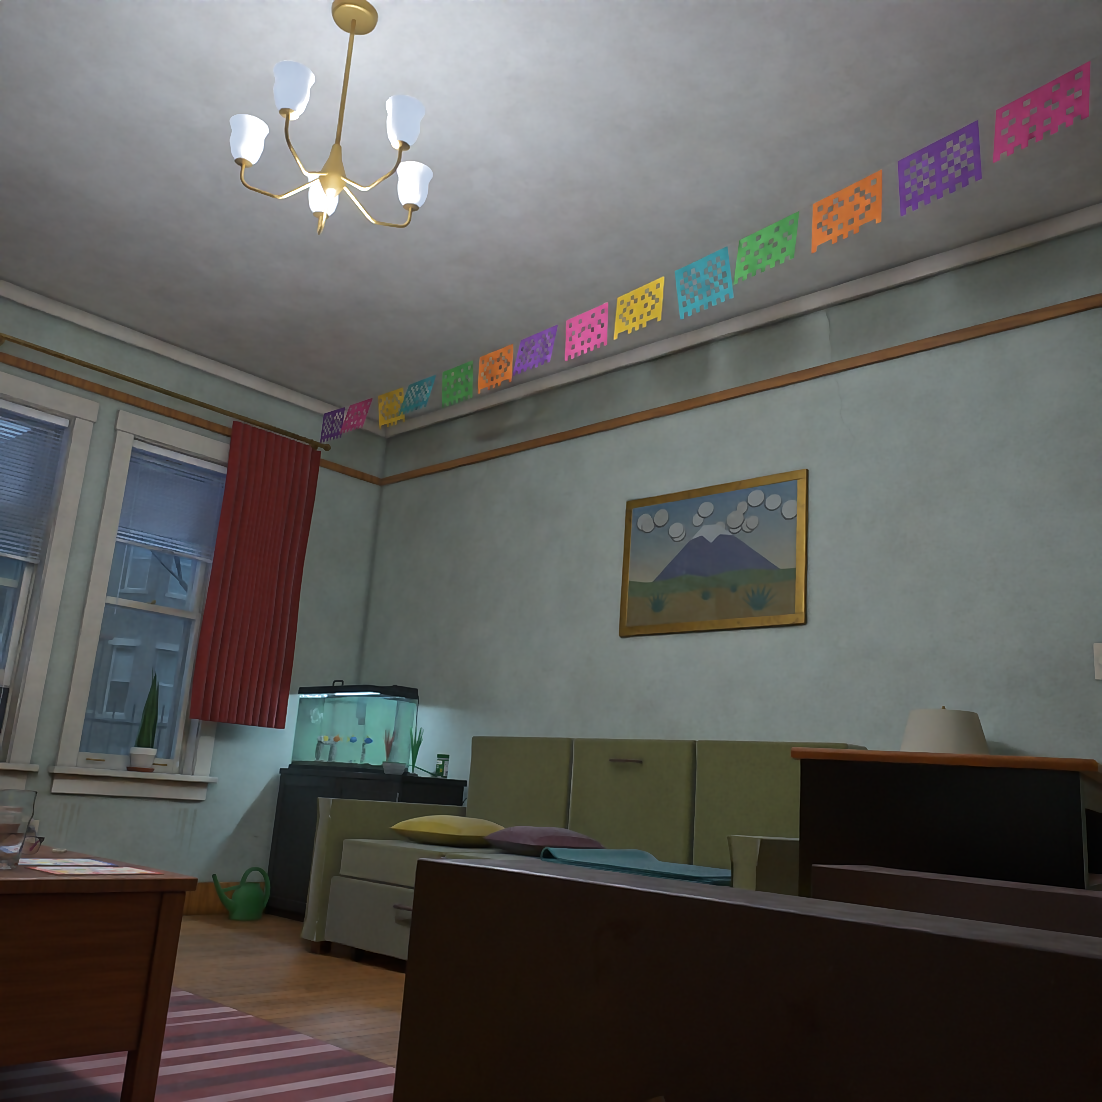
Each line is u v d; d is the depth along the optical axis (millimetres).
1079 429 3417
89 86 3302
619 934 789
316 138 3475
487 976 871
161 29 3024
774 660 4018
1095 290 3481
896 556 3762
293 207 3902
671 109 3199
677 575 4417
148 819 4904
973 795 1686
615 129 3312
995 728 3391
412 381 5476
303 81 2556
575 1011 795
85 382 4894
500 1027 846
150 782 4912
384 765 4877
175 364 5256
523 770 4506
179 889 2147
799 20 2808
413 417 5995
